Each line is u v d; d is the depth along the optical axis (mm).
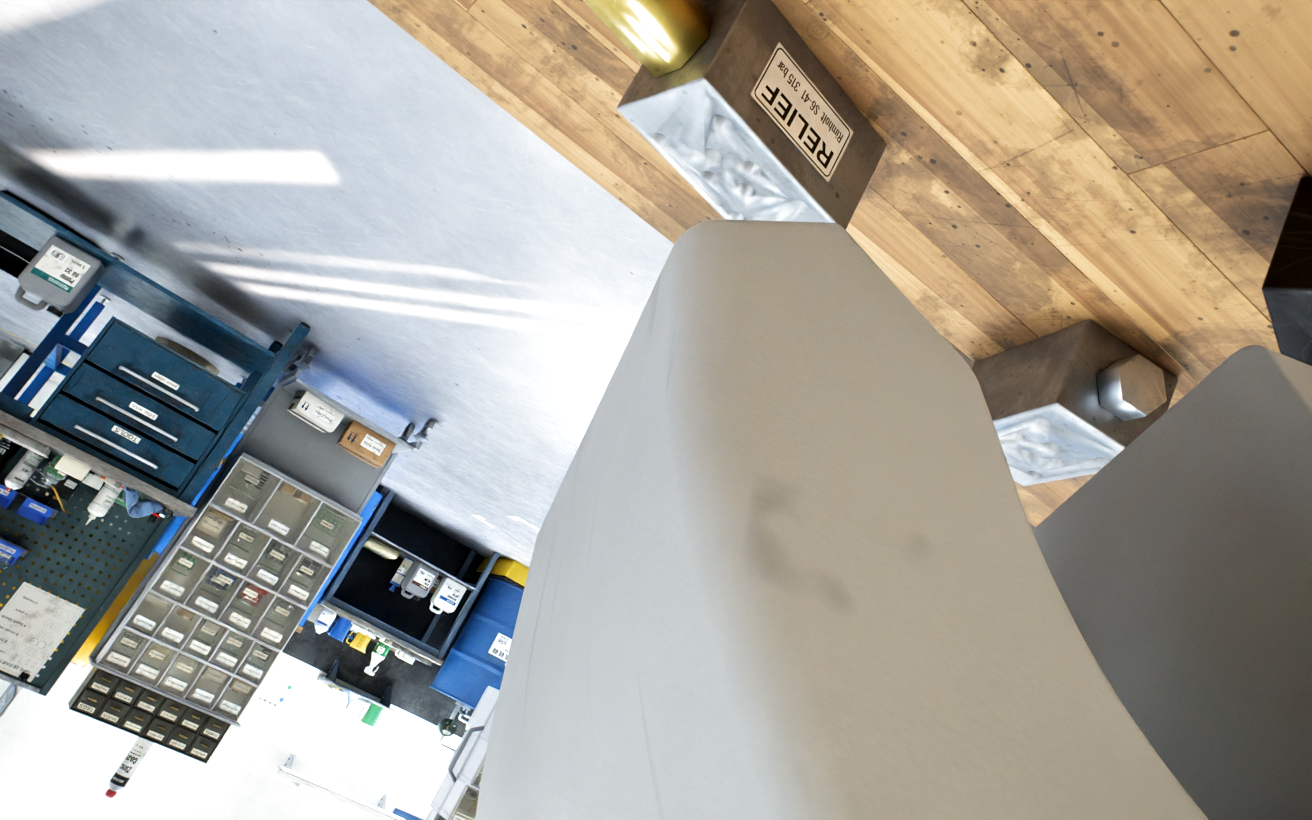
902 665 62
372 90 2393
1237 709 110
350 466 5104
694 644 66
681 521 71
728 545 66
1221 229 340
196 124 3043
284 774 7180
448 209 2782
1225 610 112
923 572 69
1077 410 402
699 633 66
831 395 81
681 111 339
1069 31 297
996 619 68
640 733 74
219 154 3171
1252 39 276
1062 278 397
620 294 2773
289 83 2549
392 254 3269
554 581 111
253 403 4338
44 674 4497
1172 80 297
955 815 57
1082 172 343
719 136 342
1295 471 108
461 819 5126
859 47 338
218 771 7424
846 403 81
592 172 482
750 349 83
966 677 63
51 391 9432
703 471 72
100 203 4218
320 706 7783
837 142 356
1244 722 109
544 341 3355
